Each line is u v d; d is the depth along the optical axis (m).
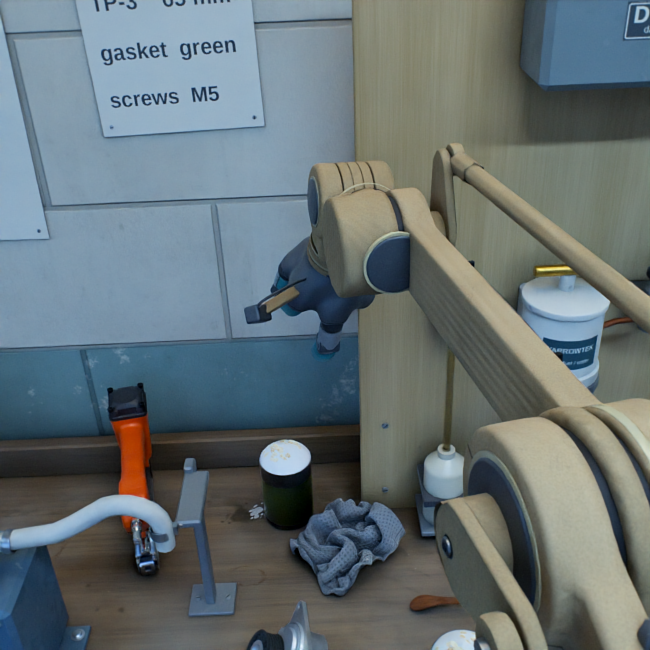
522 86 0.861
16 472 1.263
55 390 1.219
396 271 0.612
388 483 1.151
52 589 0.959
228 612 1.019
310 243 0.789
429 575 1.066
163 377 1.213
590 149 0.900
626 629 0.294
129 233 1.088
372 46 0.835
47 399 1.228
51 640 0.949
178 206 1.070
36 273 1.116
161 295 1.139
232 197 1.065
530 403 0.428
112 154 1.030
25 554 0.898
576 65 0.758
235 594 1.044
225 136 1.022
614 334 1.029
